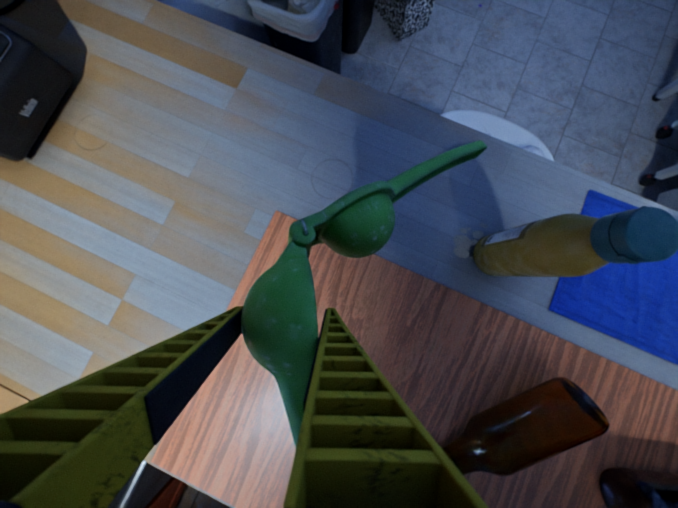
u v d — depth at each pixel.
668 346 0.329
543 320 0.336
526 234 0.242
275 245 0.352
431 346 0.333
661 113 1.335
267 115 0.376
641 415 0.320
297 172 0.365
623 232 0.163
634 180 1.296
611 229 0.171
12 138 0.342
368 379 0.072
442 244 0.350
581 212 0.351
